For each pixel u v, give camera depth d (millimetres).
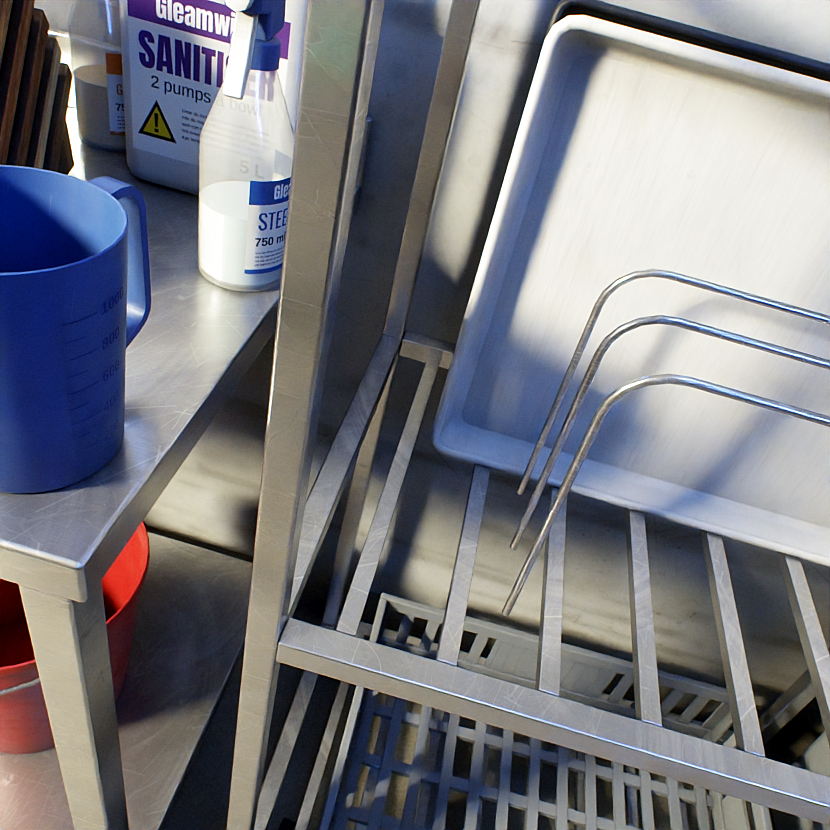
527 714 523
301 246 330
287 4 616
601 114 554
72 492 422
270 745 1186
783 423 670
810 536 724
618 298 632
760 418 671
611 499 714
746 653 1229
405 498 1163
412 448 721
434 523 1184
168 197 733
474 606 1291
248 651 539
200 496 1254
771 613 1161
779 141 543
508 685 538
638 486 728
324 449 1132
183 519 1300
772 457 692
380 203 873
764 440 683
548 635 581
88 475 430
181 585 1152
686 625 1216
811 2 676
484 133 802
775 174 555
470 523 658
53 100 651
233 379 563
